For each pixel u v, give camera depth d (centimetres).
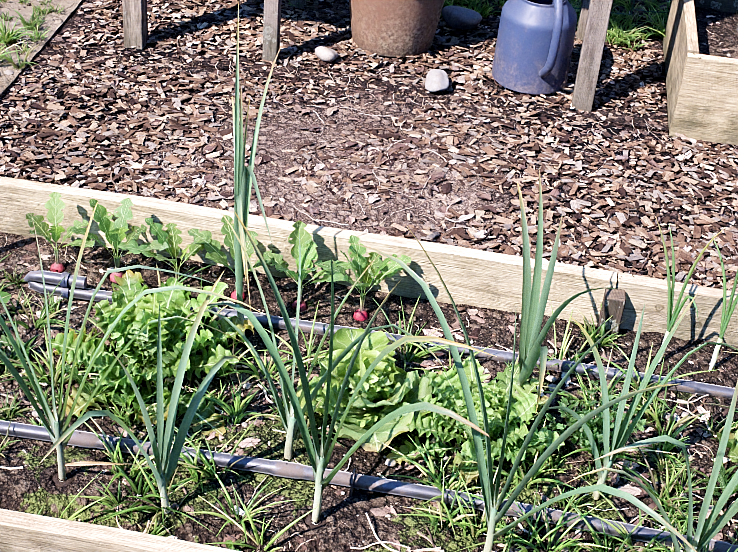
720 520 165.1
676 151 292.4
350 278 213.3
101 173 265.8
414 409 158.2
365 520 178.8
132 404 195.2
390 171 275.8
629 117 306.1
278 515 178.5
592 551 173.2
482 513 181.5
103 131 280.3
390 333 211.0
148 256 212.8
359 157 279.1
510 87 310.6
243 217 194.2
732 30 324.6
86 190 223.8
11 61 300.6
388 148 283.1
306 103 299.2
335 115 295.2
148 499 179.0
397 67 318.9
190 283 220.3
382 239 218.4
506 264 216.0
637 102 312.8
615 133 298.7
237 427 192.1
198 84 300.7
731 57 312.1
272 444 190.0
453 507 181.8
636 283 214.6
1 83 295.3
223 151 278.1
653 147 293.2
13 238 227.5
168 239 216.4
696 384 206.6
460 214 264.2
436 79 306.5
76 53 312.0
